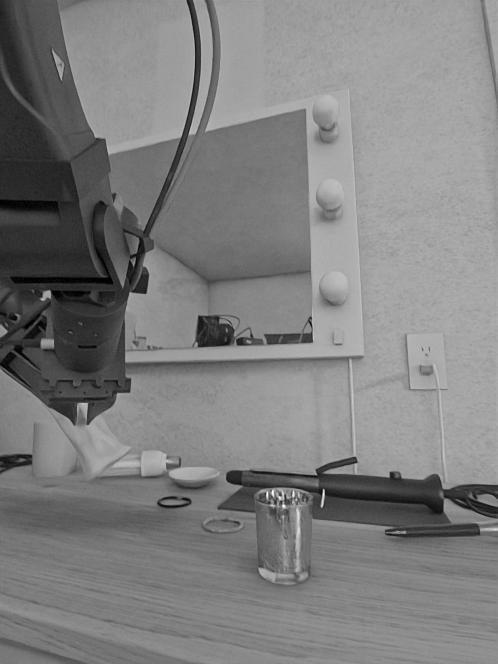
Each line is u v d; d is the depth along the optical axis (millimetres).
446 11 805
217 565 332
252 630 241
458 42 785
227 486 603
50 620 252
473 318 696
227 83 959
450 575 310
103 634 238
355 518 444
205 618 254
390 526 424
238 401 815
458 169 746
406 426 703
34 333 415
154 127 1012
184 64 1015
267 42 940
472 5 788
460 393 683
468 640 228
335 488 489
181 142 259
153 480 641
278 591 289
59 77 180
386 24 845
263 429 788
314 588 293
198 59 247
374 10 860
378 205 786
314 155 801
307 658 215
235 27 980
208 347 809
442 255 730
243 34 968
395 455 701
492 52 745
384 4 854
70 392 327
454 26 794
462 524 374
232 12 992
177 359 828
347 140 783
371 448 716
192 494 557
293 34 920
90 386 337
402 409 710
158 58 1049
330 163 787
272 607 267
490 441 656
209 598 279
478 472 655
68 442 688
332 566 329
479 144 740
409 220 761
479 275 704
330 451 739
